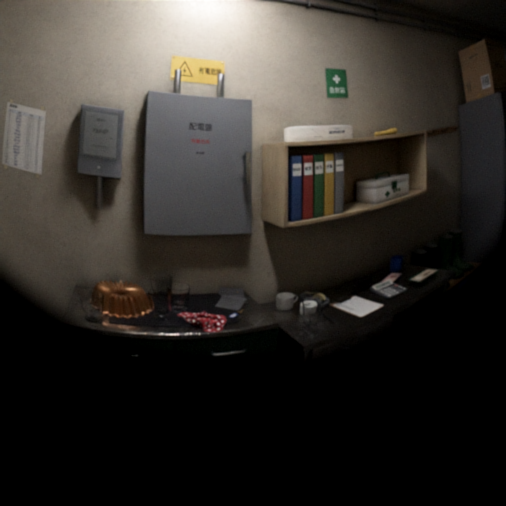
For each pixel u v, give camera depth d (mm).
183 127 1259
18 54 1223
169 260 1080
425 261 1247
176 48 1501
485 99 1729
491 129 1606
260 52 1633
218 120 1317
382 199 1286
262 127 1478
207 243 1167
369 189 1346
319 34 1797
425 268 1105
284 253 1235
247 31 1657
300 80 1643
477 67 1904
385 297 913
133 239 1077
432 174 1675
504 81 1805
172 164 1181
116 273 973
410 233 1452
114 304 727
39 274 829
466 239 1436
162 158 1179
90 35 1385
